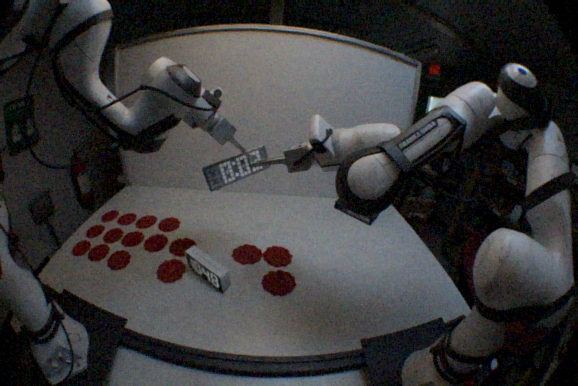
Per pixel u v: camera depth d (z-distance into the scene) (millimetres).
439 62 1984
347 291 562
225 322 443
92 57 156
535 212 123
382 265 665
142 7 1137
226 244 714
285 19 1878
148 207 860
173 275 546
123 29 1518
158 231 721
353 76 816
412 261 679
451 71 1914
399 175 248
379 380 272
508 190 1215
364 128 351
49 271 369
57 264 414
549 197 91
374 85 832
